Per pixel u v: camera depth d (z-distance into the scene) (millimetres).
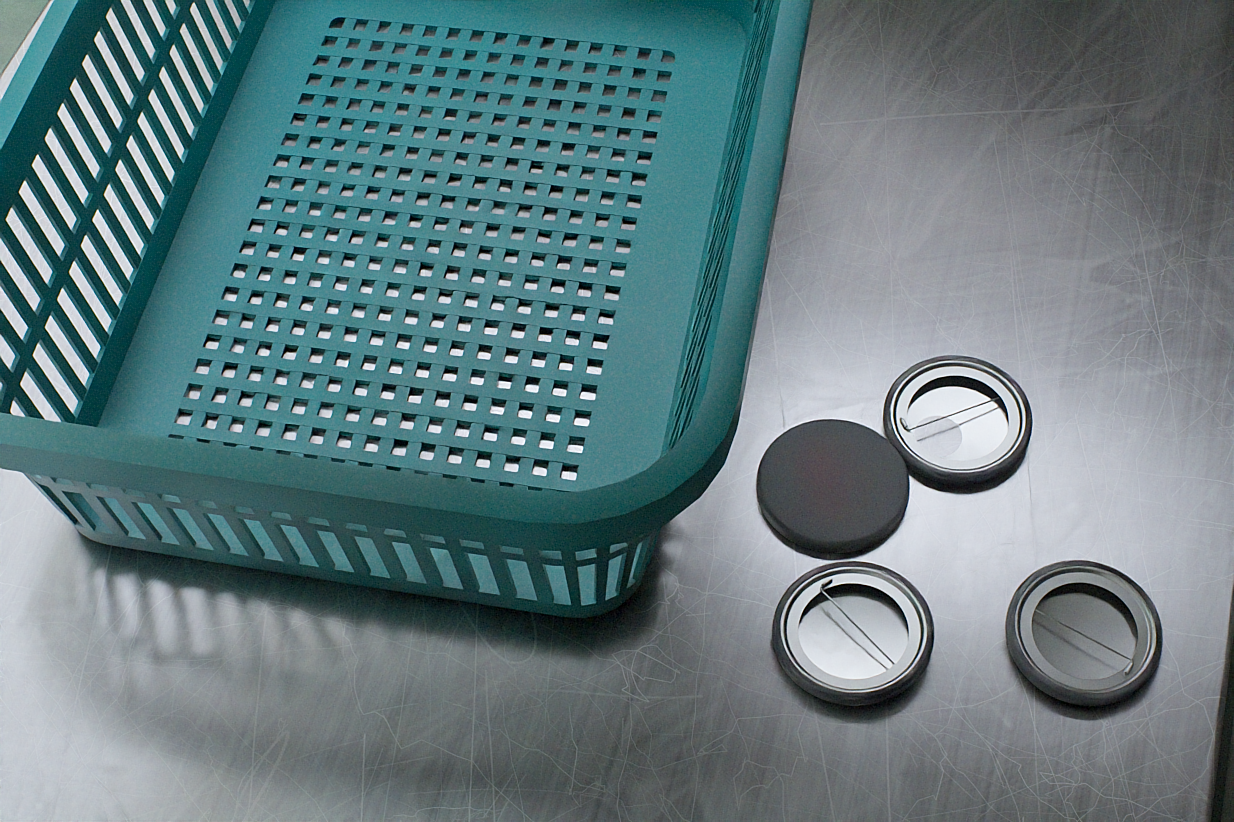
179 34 776
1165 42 842
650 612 680
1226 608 676
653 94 825
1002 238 776
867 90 825
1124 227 779
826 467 705
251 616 681
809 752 648
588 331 748
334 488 573
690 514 703
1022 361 741
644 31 843
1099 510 701
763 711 657
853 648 669
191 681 666
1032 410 727
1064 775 640
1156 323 750
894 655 666
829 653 668
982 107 819
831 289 762
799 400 731
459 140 808
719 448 583
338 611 682
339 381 740
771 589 684
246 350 746
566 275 764
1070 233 778
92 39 710
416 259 770
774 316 755
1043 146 806
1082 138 808
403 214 785
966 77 830
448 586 667
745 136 694
